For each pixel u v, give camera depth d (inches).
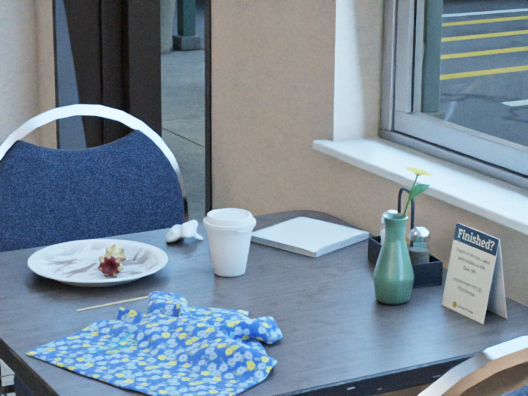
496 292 83.72
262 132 117.22
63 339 79.44
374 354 78.02
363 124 108.39
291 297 87.05
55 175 107.51
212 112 124.94
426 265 88.78
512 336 80.86
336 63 105.92
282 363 76.64
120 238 98.74
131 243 94.88
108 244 95.00
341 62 106.11
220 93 123.11
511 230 89.65
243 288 88.62
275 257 94.82
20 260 93.76
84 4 157.07
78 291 87.83
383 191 102.16
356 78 107.09
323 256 95.11
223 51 121.64
